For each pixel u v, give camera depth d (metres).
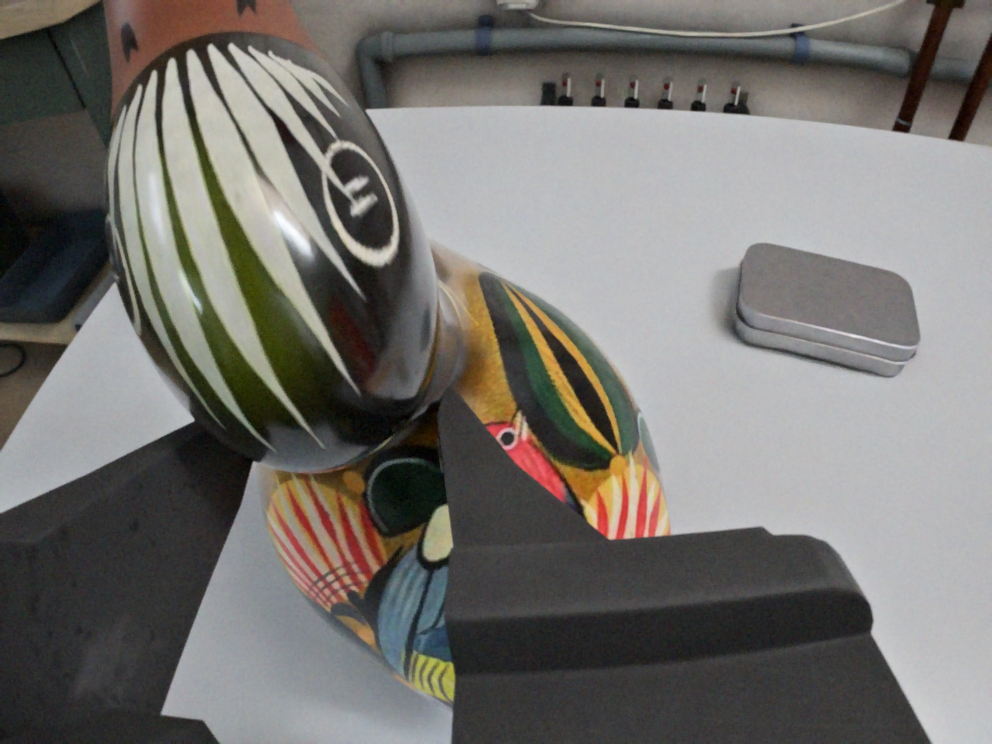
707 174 0.378
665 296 0.304
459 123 0.446
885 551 0.204
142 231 0.068
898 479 0.223
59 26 0.542
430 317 0.088
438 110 0.465
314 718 0.183
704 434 0.247
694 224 0.342
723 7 0.814
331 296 0.072
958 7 0.667
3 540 0.056
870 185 0.363
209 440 0.098
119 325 0.324
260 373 0.070
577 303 0.305
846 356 0.259
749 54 0.822
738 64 0.881
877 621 0.187
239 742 0.178
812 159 0.387
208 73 0.075
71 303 1.117
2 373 1.402
